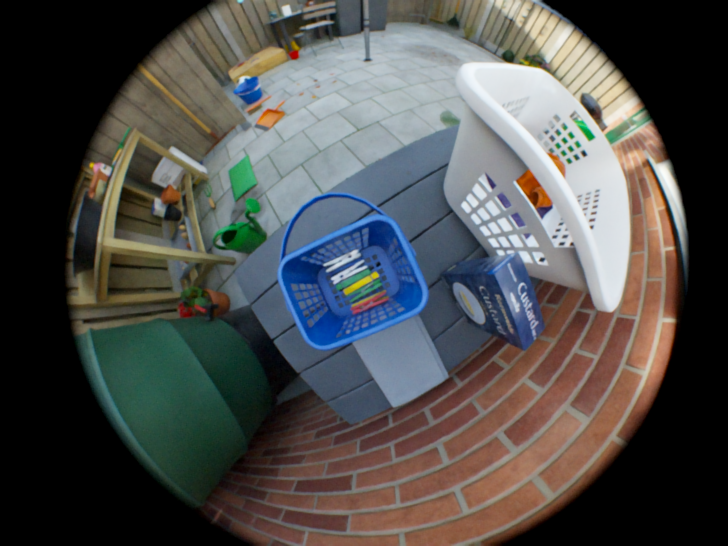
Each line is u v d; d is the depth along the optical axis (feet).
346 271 1.109
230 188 3.199
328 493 0.504
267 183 3.188
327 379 1.111
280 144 3.256
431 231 1.175
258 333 2.029
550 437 0.264
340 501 0.410
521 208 0.566
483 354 1.306
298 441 1.338
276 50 2.972
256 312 1.142
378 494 0.445
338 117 3.293
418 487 0.425
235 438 0.703
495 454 0.410
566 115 0.591
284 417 2.139
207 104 1.720
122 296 0.729
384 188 1.195
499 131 0.352
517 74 0.389
